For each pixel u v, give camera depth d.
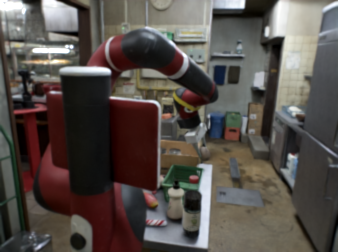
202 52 2.636
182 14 2.642
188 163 1.377
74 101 0.385
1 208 1.728
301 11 3.213
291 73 3.410
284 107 3.355
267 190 2.873
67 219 2.245
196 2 2.589
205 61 2.714
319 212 1.802
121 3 2.728
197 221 0.915
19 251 1.401
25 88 2.693
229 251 1.915
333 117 1.695
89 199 0.426
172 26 2.689
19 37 4.063
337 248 1.584
